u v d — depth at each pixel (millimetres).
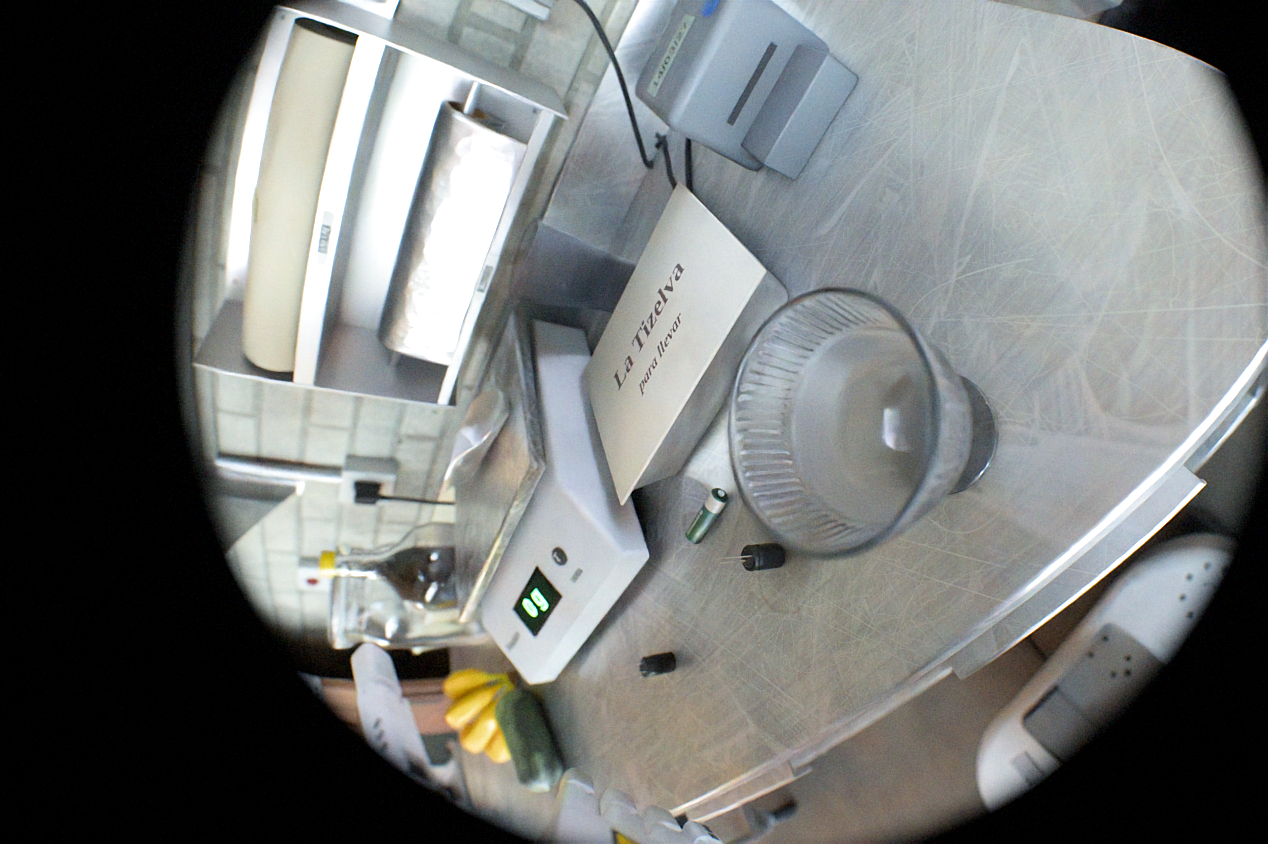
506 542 460
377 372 561
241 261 489
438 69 473
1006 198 243
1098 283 201
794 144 360
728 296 328
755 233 409
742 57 350
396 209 538
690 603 372
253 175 447
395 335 537
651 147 601
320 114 358
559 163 591
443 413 743
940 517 236
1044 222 225
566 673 514
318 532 783
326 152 380
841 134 351
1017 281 231
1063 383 204
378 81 379
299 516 746
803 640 282
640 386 400
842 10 380
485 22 470
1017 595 199
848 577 269
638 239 598
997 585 206
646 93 407
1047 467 202
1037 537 198
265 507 640
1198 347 165
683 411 358
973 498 225
